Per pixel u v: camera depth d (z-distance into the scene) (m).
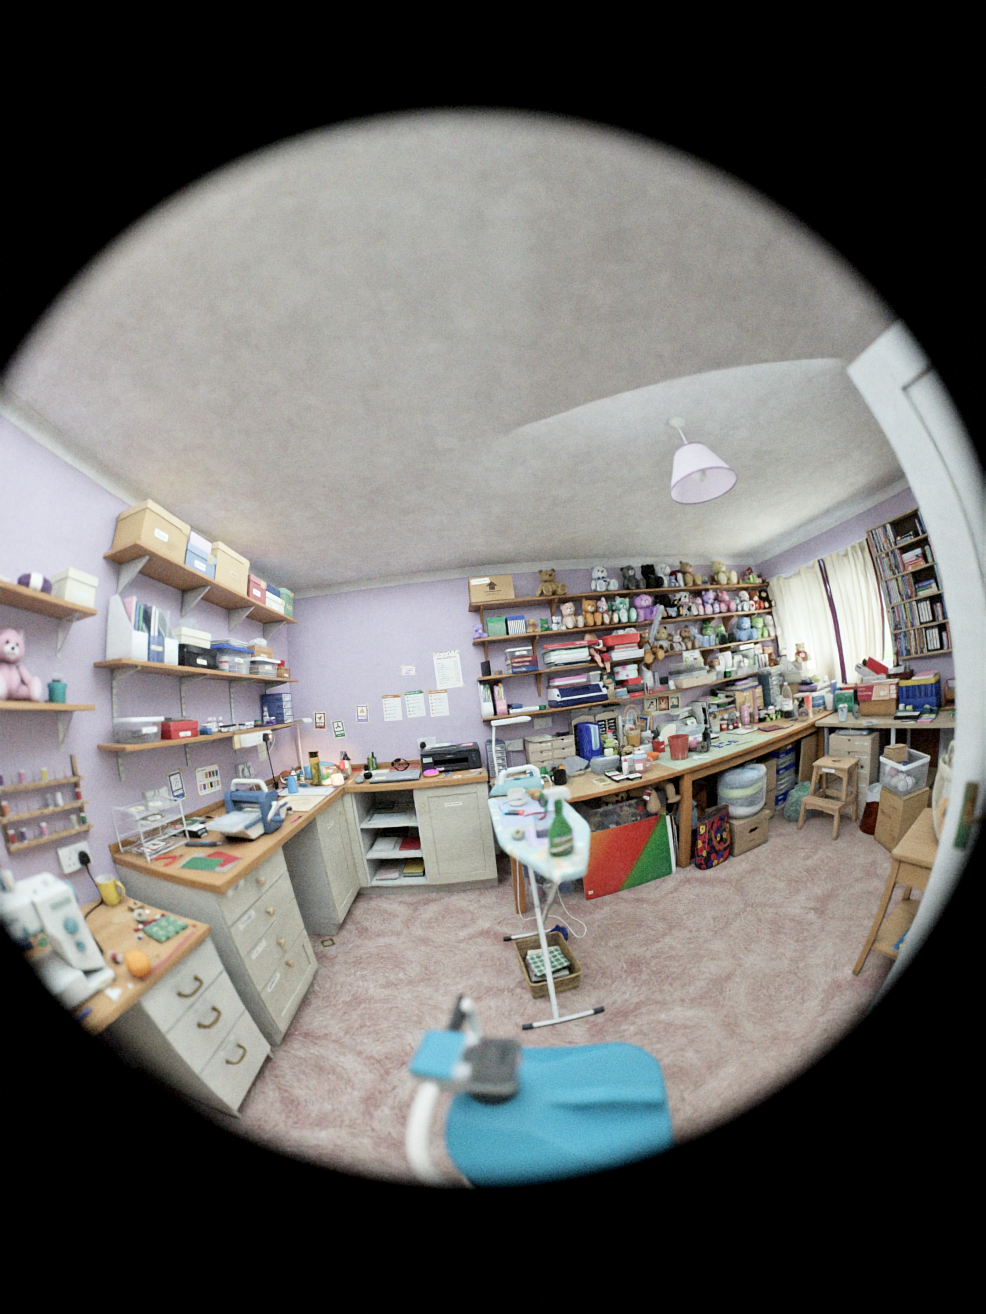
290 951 0.990
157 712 1.216
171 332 0.467
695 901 1.404
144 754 1.077
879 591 1.484
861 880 0.788
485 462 1.502
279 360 0.740
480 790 2.155
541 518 2.141
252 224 0.271
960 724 0.184
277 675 2.276
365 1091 0.489
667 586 2.872
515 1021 0.879
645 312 0.654
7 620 0.434
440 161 0.220
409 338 0.778
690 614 2.744
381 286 0.575
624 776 1.956
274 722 2.084
